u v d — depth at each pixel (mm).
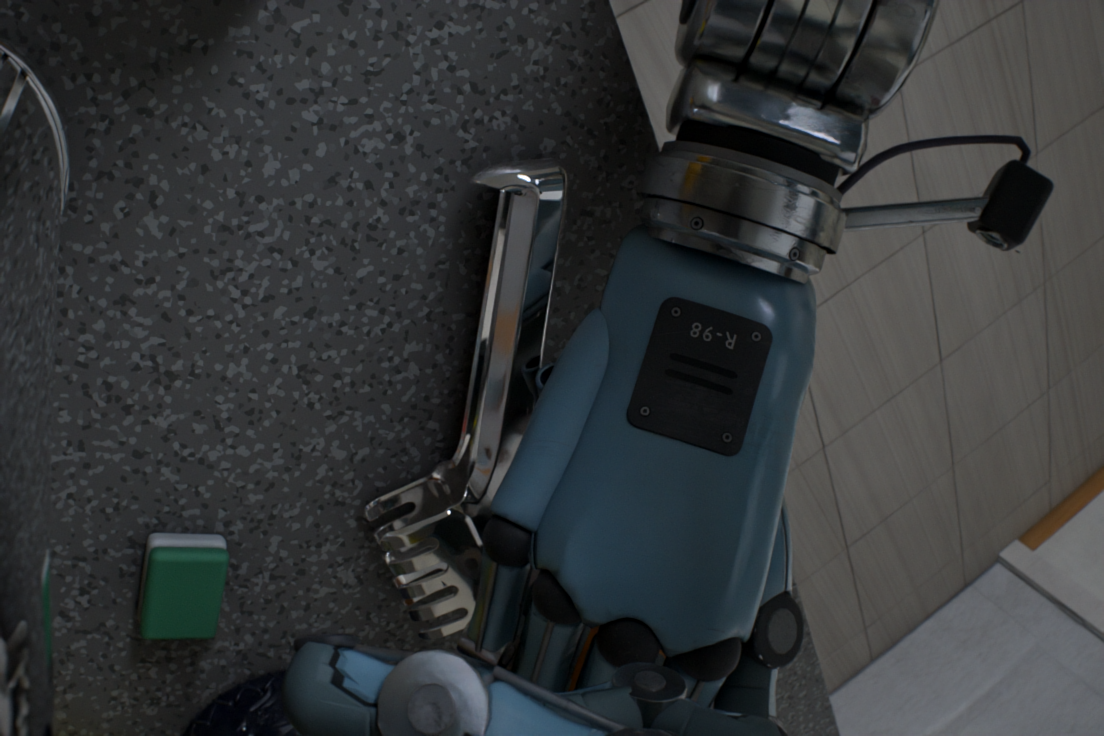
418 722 137
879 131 1579
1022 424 2170
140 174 256
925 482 2082
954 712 2132
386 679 142
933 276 1797
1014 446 2194
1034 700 2069
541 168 290
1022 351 2042
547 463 269
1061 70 1720
